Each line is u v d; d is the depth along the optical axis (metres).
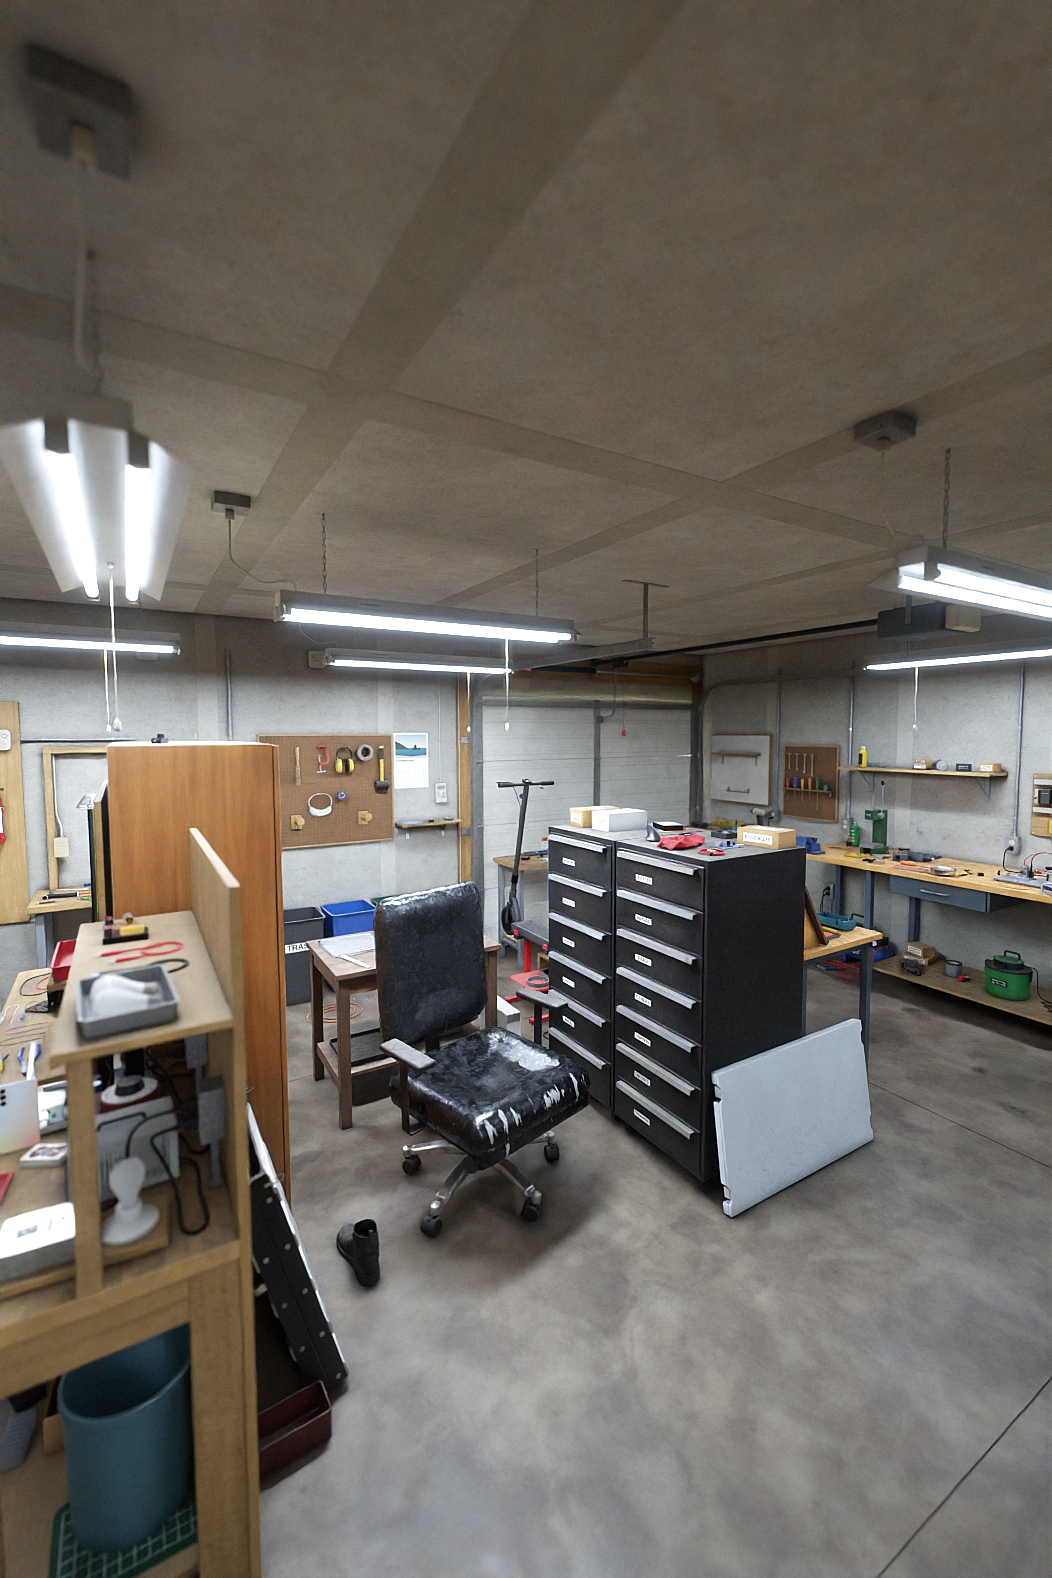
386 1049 2.465
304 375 1.456
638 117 0.848
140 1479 1.331
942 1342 1.997
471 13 0.725
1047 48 0.763
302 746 4.724
